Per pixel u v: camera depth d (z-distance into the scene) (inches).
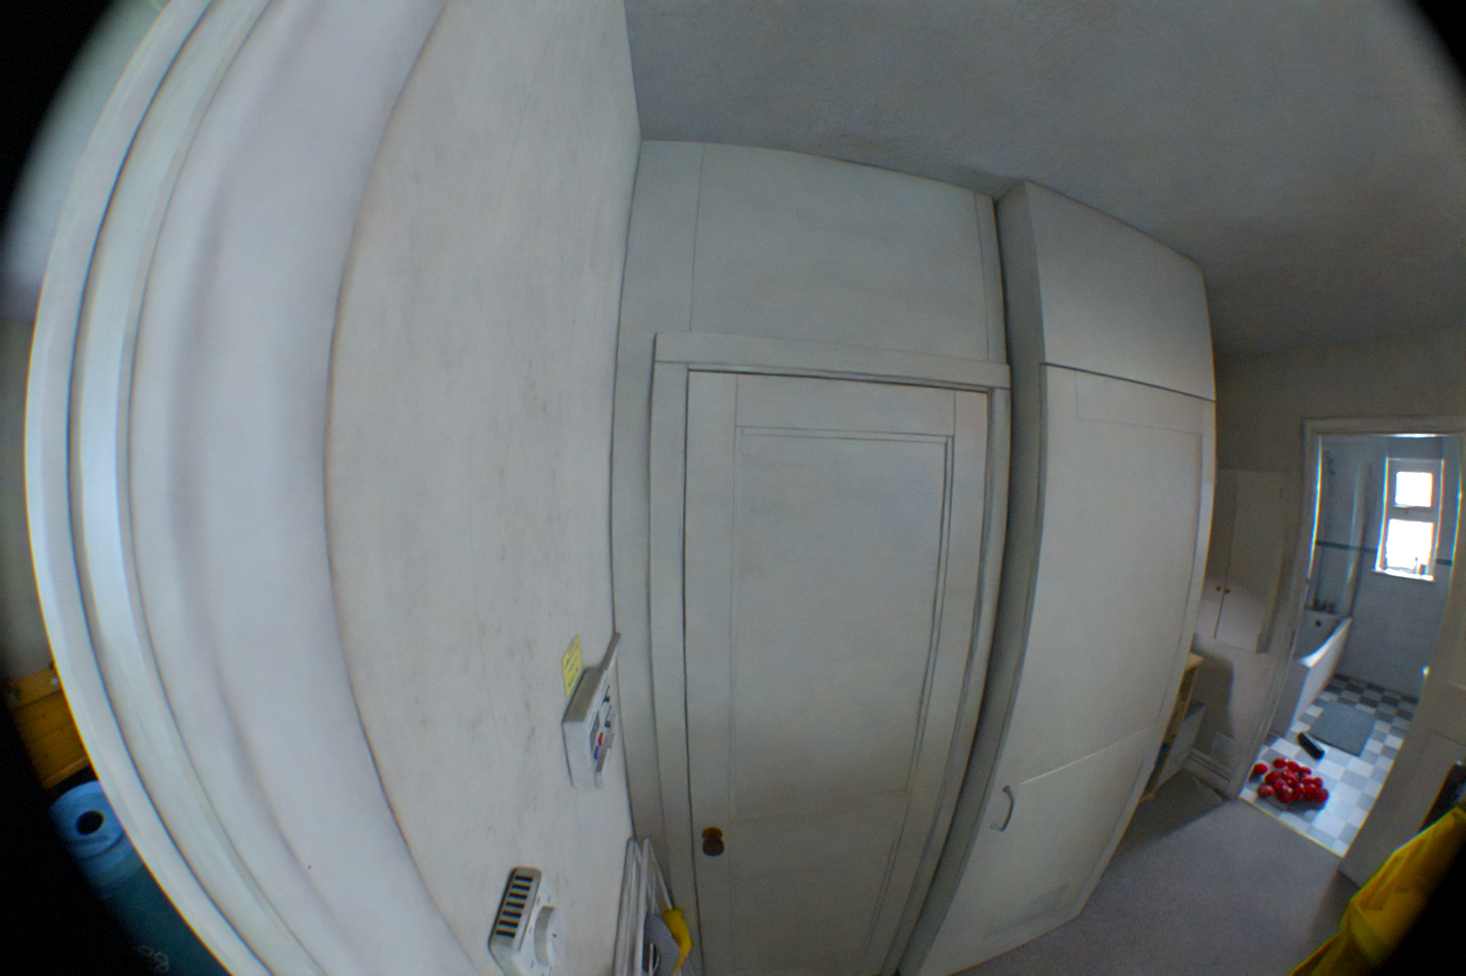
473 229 8.70
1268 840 30.95
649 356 29.98
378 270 5.59
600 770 16.46
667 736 30.14
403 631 6.63
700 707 31.09
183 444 2.04
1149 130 19.59
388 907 3.19
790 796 32.88
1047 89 19.58
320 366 3.94
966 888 31.79
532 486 14.62
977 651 34.03
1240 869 29.34
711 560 31.00
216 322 2.34
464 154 7.42
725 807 31.57
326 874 2.55
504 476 12.15
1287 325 40.54
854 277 32.15
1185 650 35.58
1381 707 37.77
